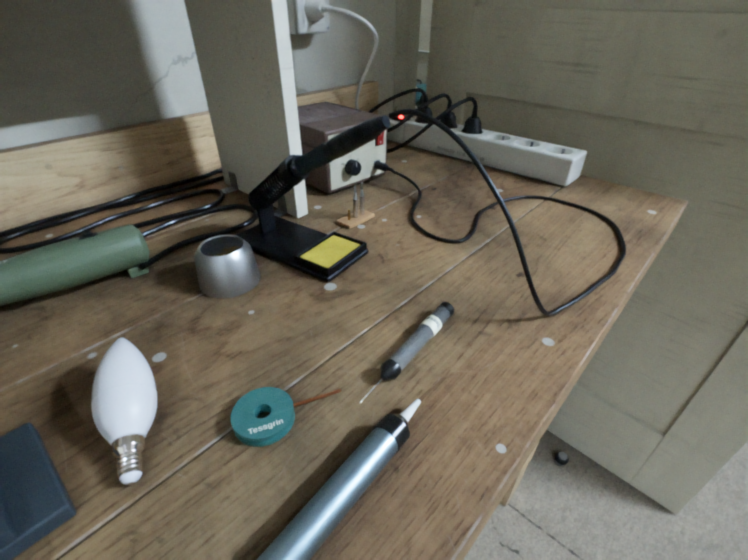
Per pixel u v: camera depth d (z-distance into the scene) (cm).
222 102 52.6
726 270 71.3
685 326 79.9
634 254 45.6
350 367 31.6
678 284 77.6
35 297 38.7
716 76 61.0
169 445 26.1
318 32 67.9
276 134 47.7
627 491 103.6
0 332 34.7
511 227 31.2
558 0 72.3
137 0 51.7
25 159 47.5
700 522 97.6
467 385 30.2
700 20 59.8
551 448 113.4
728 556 91.7
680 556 91.7
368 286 40.4
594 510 99.8
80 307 37.5
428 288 40.2
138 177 57.5
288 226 49.3
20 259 35.1
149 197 56.8
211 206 54.7
